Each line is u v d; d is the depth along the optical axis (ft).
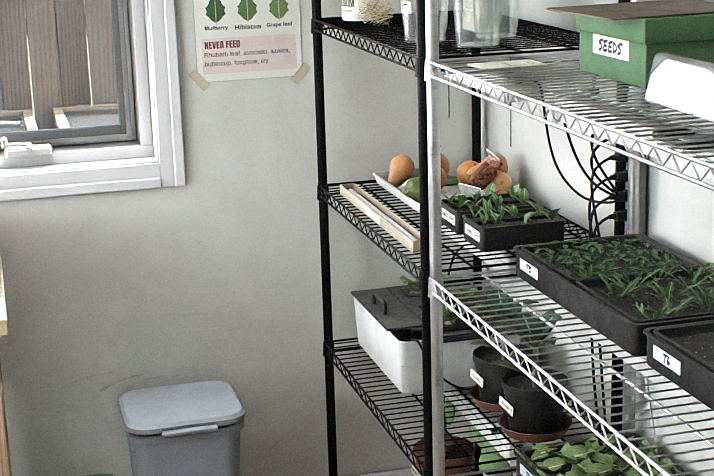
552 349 11.410
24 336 12.045
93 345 12.228
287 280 12.569
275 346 12.687
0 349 12.015
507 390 10.128
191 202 12.162
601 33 7.790
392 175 11.802
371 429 13.143
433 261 9.143
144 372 12.411
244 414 11.632
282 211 12.404
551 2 10.767
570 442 9.606
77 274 12.041
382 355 11.562
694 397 6.937
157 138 11.947
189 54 11.855
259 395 12.758
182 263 12.270
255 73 12.038
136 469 11.573
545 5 10.885
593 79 7.843
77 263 12.019
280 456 12.957
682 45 7.382
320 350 12.815
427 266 9.346
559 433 10.114
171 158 11.987
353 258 12.690
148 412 11.628
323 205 12.114
